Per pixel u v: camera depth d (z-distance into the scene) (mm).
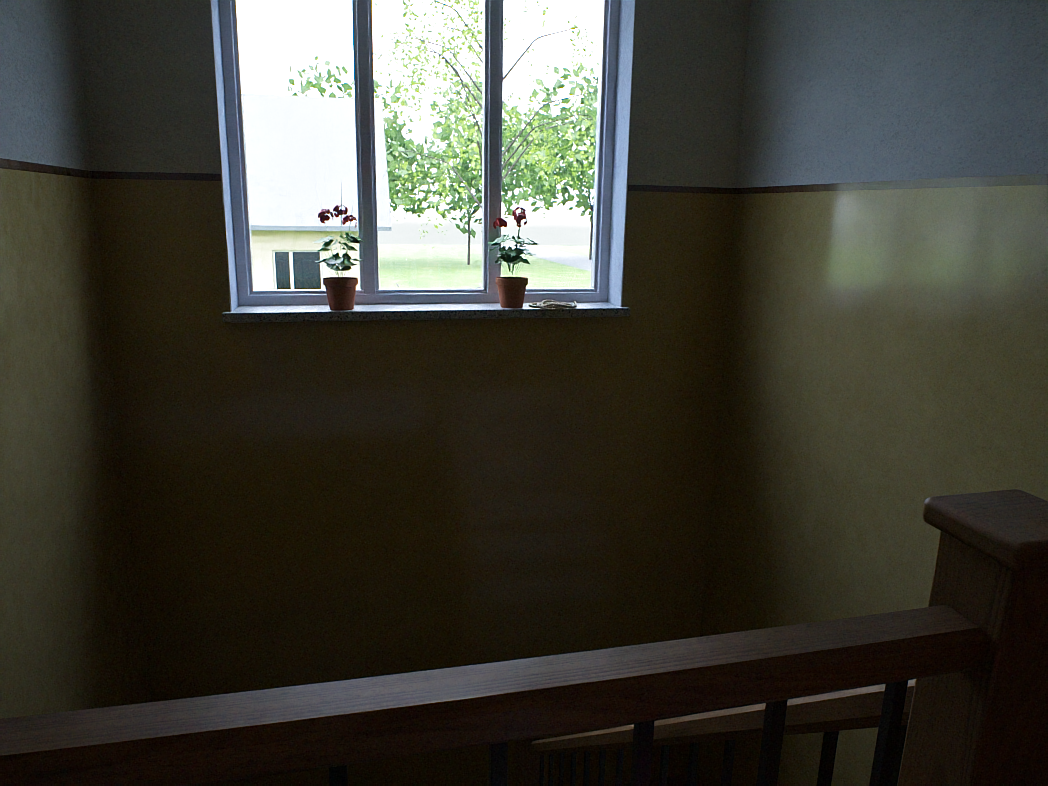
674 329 3093
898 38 2089
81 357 2322
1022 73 1703
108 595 2483
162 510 2777
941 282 1973
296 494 2883
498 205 2975
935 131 1971
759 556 2939
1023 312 1729
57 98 2185
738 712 1030
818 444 2536
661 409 3165
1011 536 543
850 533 2383
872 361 2253
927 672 567
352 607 3046
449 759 3325
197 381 2700
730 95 2917
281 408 2793
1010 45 1731
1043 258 1672
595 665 524
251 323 2698
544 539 3179
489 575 3158
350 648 3087
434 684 499
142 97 2450
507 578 3181
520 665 522
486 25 2827
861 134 2261
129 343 2617
